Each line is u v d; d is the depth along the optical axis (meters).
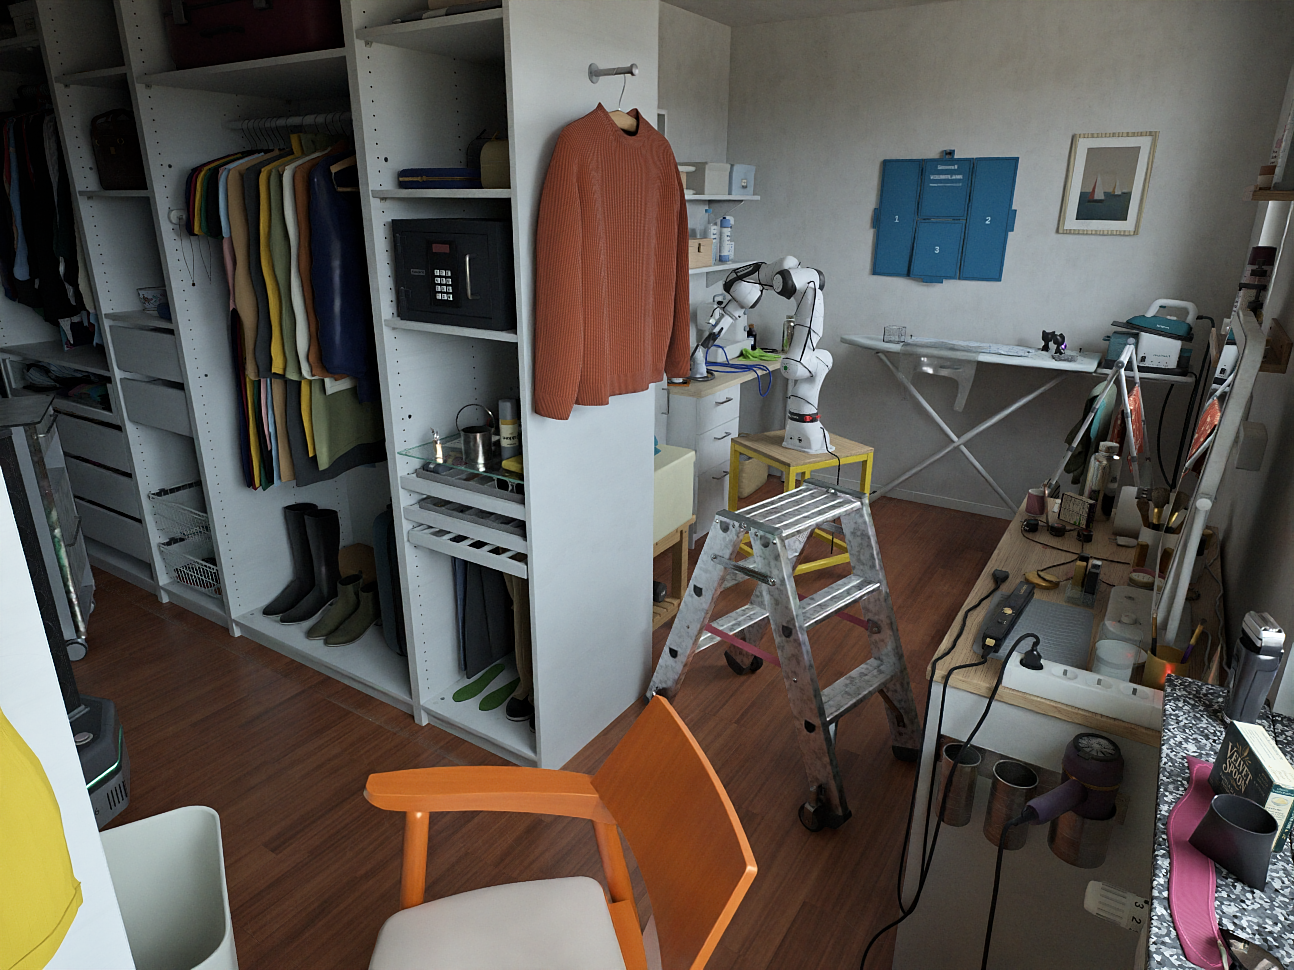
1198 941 0.766
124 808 2.150
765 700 2.687
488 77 2.289
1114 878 1.403
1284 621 1.161
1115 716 1.333
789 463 3.149
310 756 2.409
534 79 1.765
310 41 2.110
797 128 4.262
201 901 1.551
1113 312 3.720
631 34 2.021
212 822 1.493
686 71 4.025
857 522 2.327
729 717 2.598
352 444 2.678
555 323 1.837
